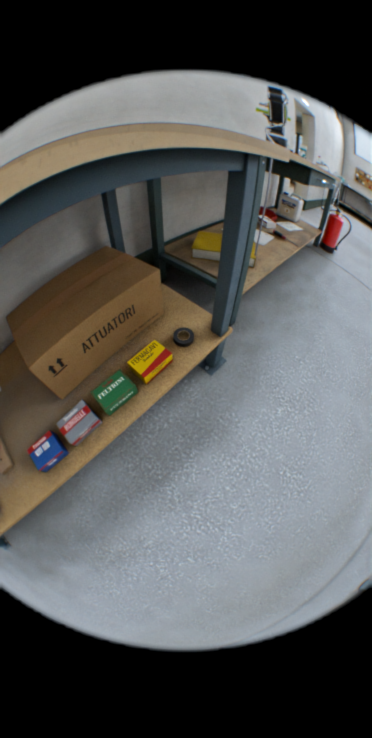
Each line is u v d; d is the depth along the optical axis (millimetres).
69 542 515
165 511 633
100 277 618
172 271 1286
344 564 353
